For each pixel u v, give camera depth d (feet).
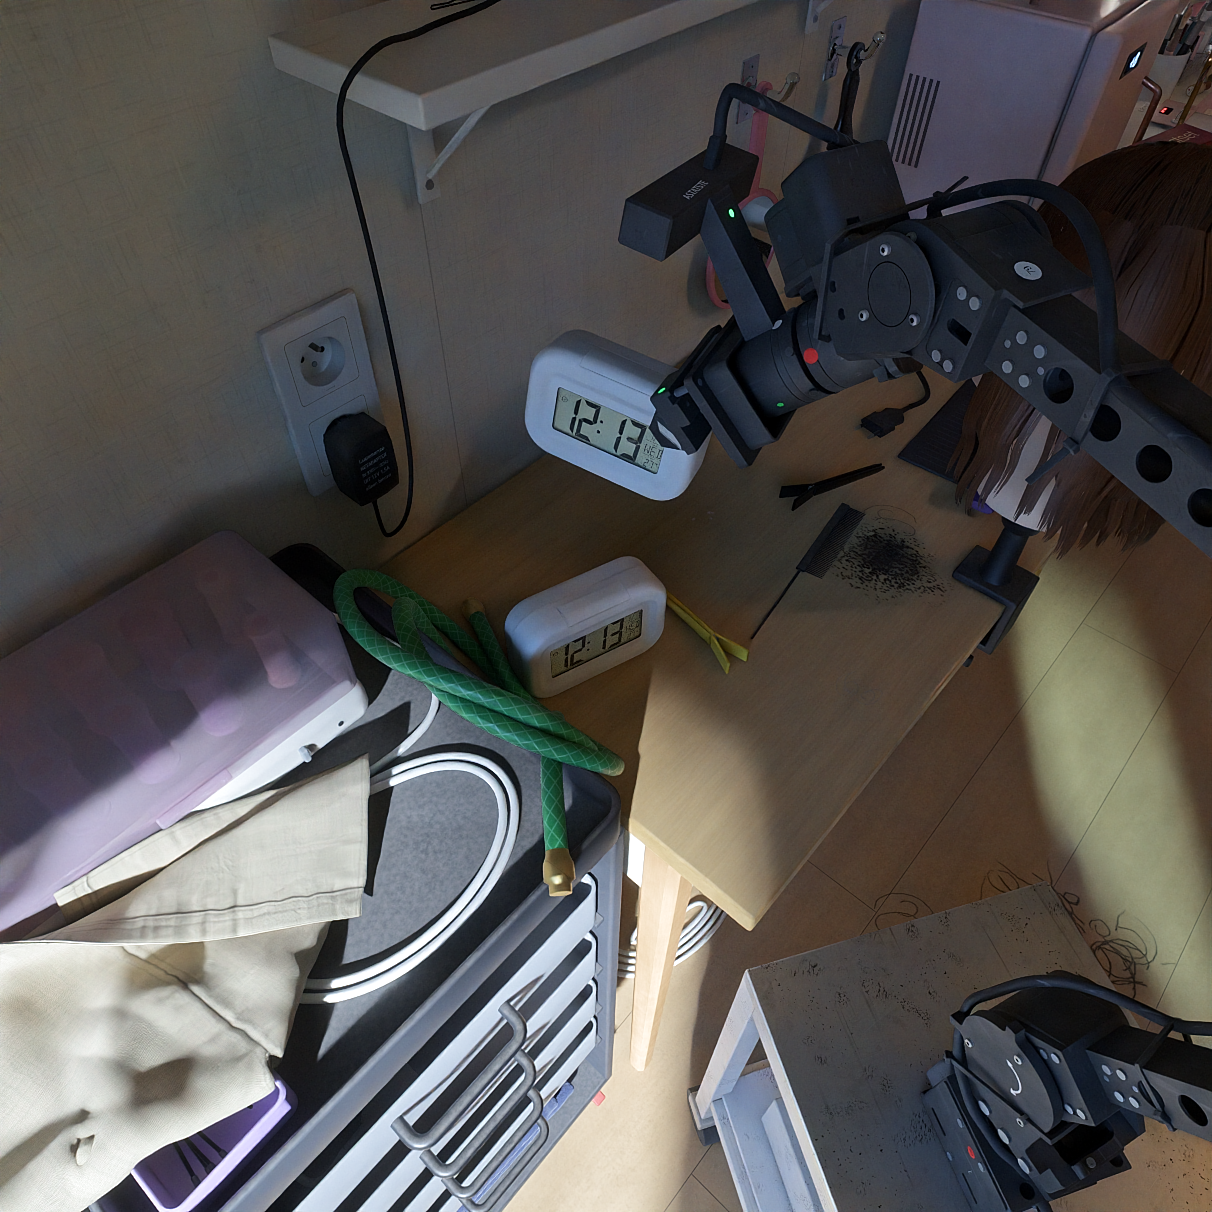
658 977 3.001
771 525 2.875
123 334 1.814
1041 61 3.147
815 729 2.364
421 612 2.263
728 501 2.949
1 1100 1.506
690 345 3.547
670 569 2.745
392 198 2.131
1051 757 5.170
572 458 2.154
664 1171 3.817
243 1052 1.539
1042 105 3.224
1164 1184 2.142
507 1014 2.078
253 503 2.296
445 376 2.586
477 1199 3.441
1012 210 1.367
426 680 1.814
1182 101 5.246
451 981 1.651
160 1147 1.429
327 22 1.736
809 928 4.508
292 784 1.953
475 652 2.463
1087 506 2.109
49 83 1.498
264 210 1.903
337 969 1.770
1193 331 1.757
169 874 1.763
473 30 1.708
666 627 2.593
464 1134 2.754
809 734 2.353
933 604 2.654
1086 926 4.519
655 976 2.991
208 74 1.678
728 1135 3.330
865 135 3.732
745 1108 3.339
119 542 2.059
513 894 1.872
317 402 2.245
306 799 1.889
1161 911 4.572
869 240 1.380
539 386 2.062
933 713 5.369
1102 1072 1.697
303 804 1.882
